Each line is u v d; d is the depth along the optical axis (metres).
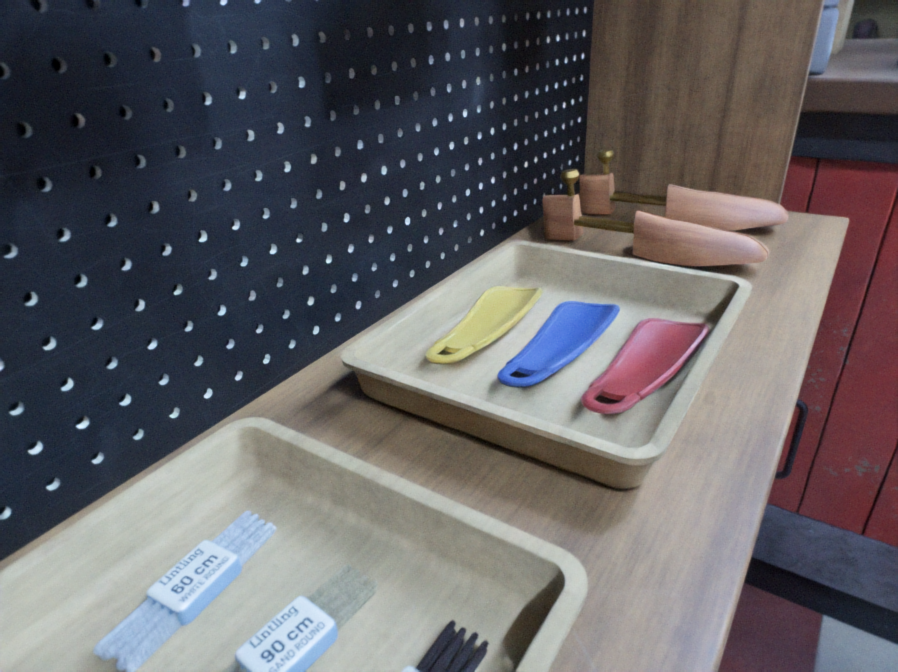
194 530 0.322
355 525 0.317
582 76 0.767
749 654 1.062
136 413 0.360
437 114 0.535
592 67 0.776
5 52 0.266
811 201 0.825
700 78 0.713
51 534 0.330
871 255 0.814
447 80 0.535
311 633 0.251
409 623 0.267
